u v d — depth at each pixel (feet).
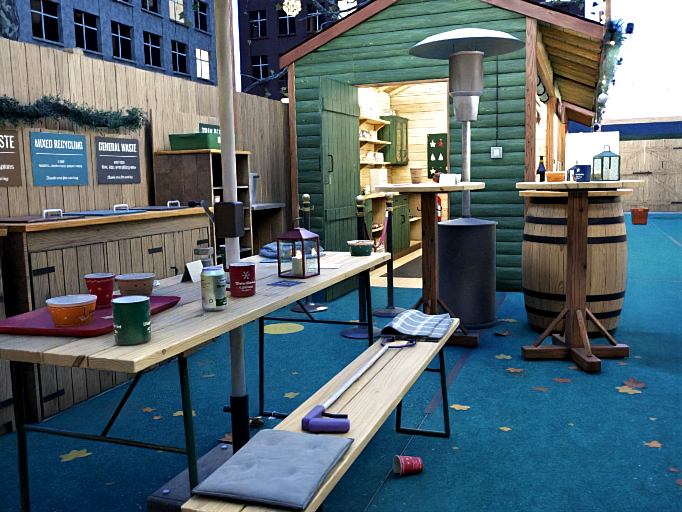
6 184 11.085
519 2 18.484
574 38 20.083
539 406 10.025
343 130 19.497
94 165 13.085
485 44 15.635
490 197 19.589
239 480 4.272
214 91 17.741
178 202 13.545
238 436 7.353
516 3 18.515
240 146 19.150
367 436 5.271
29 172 11.558
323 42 20.685
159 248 12.499
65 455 8.619
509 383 11.156
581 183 11.075
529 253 14.404
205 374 12.093
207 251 7.732
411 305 18.056
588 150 34.882
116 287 11.382
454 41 15.566
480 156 19.549
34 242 9.661
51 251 9.974
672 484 7.443
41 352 4.438
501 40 15.184
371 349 7.831
